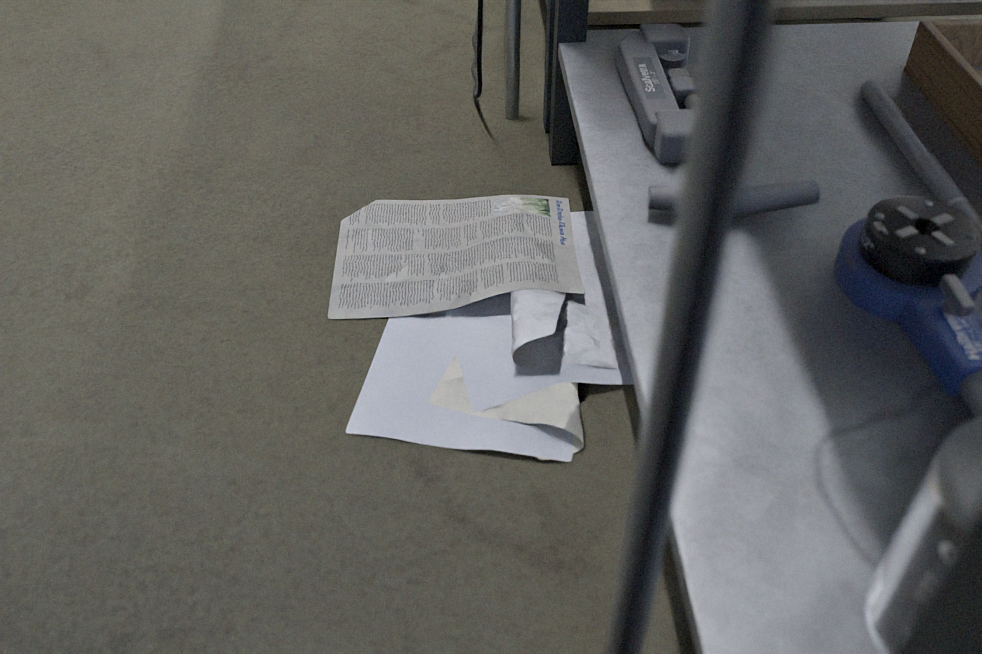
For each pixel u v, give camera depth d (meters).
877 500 0.606
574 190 1.164
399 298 1.009
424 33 1.488
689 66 1.047
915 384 0.683
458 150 1.233
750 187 0.816
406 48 1.450
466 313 0.992
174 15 1.537
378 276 1.038
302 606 0.739
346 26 1.507
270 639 0.718
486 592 0.748
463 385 0.915
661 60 1.033
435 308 0.989
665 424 0.196
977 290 0.721
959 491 0.441
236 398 0.904
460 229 1.100
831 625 0.541
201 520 0.799
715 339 0.719
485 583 0.754
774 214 0.839
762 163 0.901
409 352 0.950
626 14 1.157
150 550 0.777
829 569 0.568
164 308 1.001
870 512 0.600
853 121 0.959
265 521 0.798
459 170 1.198
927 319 0.692
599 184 0.874
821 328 0.728
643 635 0.512
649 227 0.825
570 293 0.994
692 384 0.188
